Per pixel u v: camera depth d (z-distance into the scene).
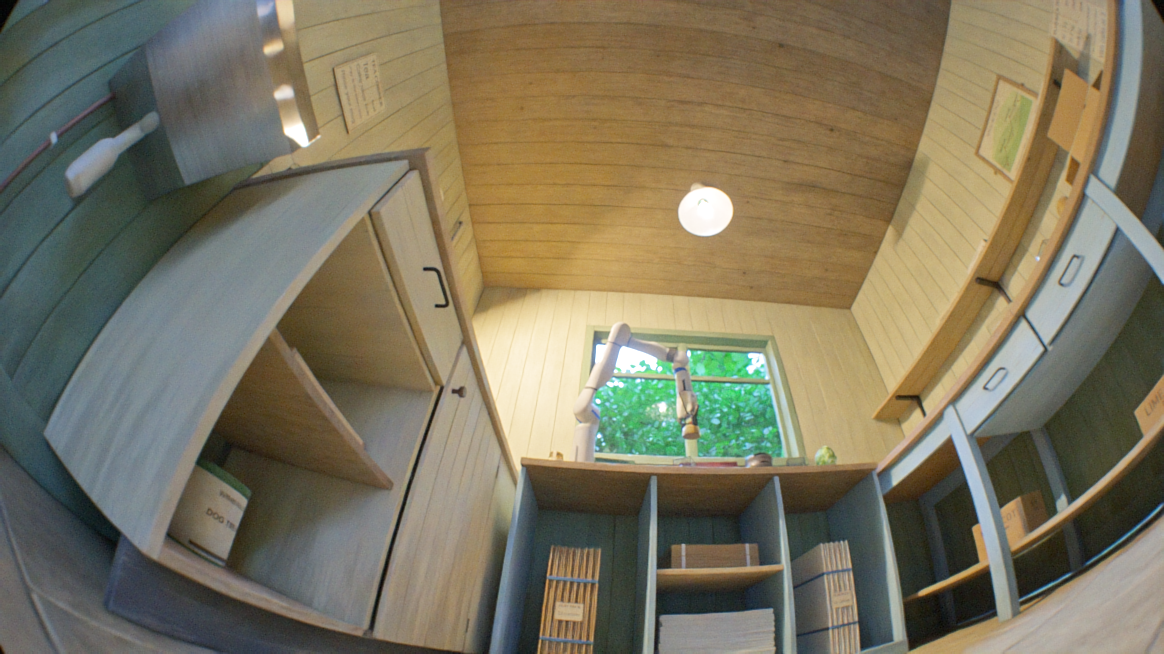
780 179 2.187
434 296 0.846
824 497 1.626
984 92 1.109
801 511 1.755
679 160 2.197
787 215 2.356
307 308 0.751
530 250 2.758
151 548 0.187
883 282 2.376
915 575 1.426
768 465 1.504
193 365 0.334
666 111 1.991
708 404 3.762
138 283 0.485
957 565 1.283
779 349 2.564
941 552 1.402
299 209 0.585
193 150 0.435
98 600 0.114
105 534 0.323
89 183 0.259
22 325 0.173
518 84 1.937
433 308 0.845
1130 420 0.418
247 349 0.359
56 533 0.129
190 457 0.265
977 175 1.338
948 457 1.358
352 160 0.704
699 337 2.662
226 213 0.631
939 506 1.569
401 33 1.344
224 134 0.466
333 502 0.713
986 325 1.378
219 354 0.347
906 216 2.055
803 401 2.265
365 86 1.203
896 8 1.244
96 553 0.212
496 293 2.973
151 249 0.510
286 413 0.563
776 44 1.610
